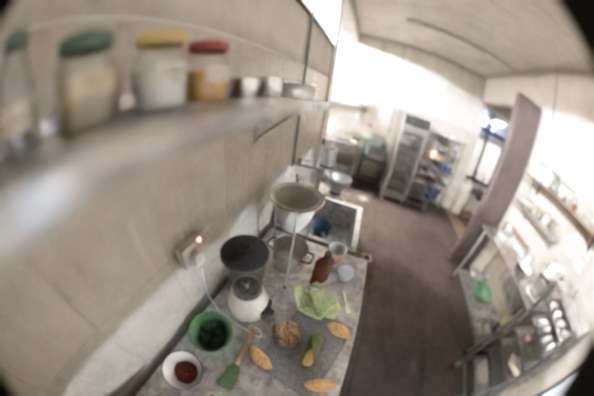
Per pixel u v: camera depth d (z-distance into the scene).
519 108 0.892
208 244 0.667
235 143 0.651
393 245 2.342
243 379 0.482
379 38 2.579
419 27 1.587
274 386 0.473
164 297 0.486
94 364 0.205
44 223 0.051
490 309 1.115
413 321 1.386
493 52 1.026
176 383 0.392
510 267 0.855
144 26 0.206
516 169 1.173
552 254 0.510
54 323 0.134
